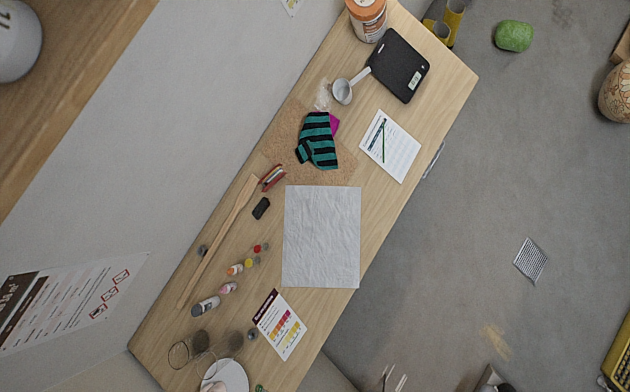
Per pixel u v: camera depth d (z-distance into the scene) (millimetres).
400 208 974
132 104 560
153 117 613
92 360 837
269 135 1000
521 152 1900
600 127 1913
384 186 981
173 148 701
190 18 574
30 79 312
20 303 565
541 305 1808
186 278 956
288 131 997
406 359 1782
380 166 988
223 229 958
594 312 1803
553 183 1880
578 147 1901
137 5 325
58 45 316
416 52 1007
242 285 953
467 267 1833
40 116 308
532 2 1999
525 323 1799
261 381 924
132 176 642
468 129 1917
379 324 1803
